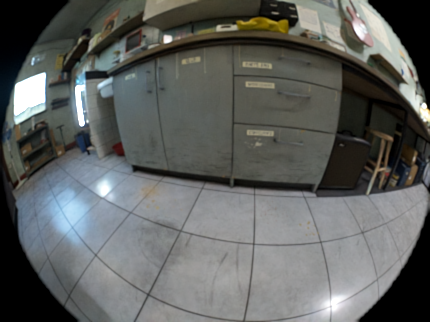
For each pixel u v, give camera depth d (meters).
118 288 0.191
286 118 0.497
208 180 0.808
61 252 0.167
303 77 0.401
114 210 0.533
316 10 0.395
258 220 0.524
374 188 0.516
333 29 0.447
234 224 0.513
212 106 0.548
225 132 0.588
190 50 0.447
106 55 0.985
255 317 0.157
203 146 0.644
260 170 0.632
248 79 0.464
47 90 0.738
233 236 0.458
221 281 0.290
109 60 1.019
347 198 0.535
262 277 0.289
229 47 0.415
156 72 0.519
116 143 1.282
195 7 0.520
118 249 0.342
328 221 0.439
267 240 0.425
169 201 0.642
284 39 0.321
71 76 1.222
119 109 0.658
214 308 0.200
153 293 0.221
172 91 0.551
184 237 0.452
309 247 0.353
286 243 0.397
